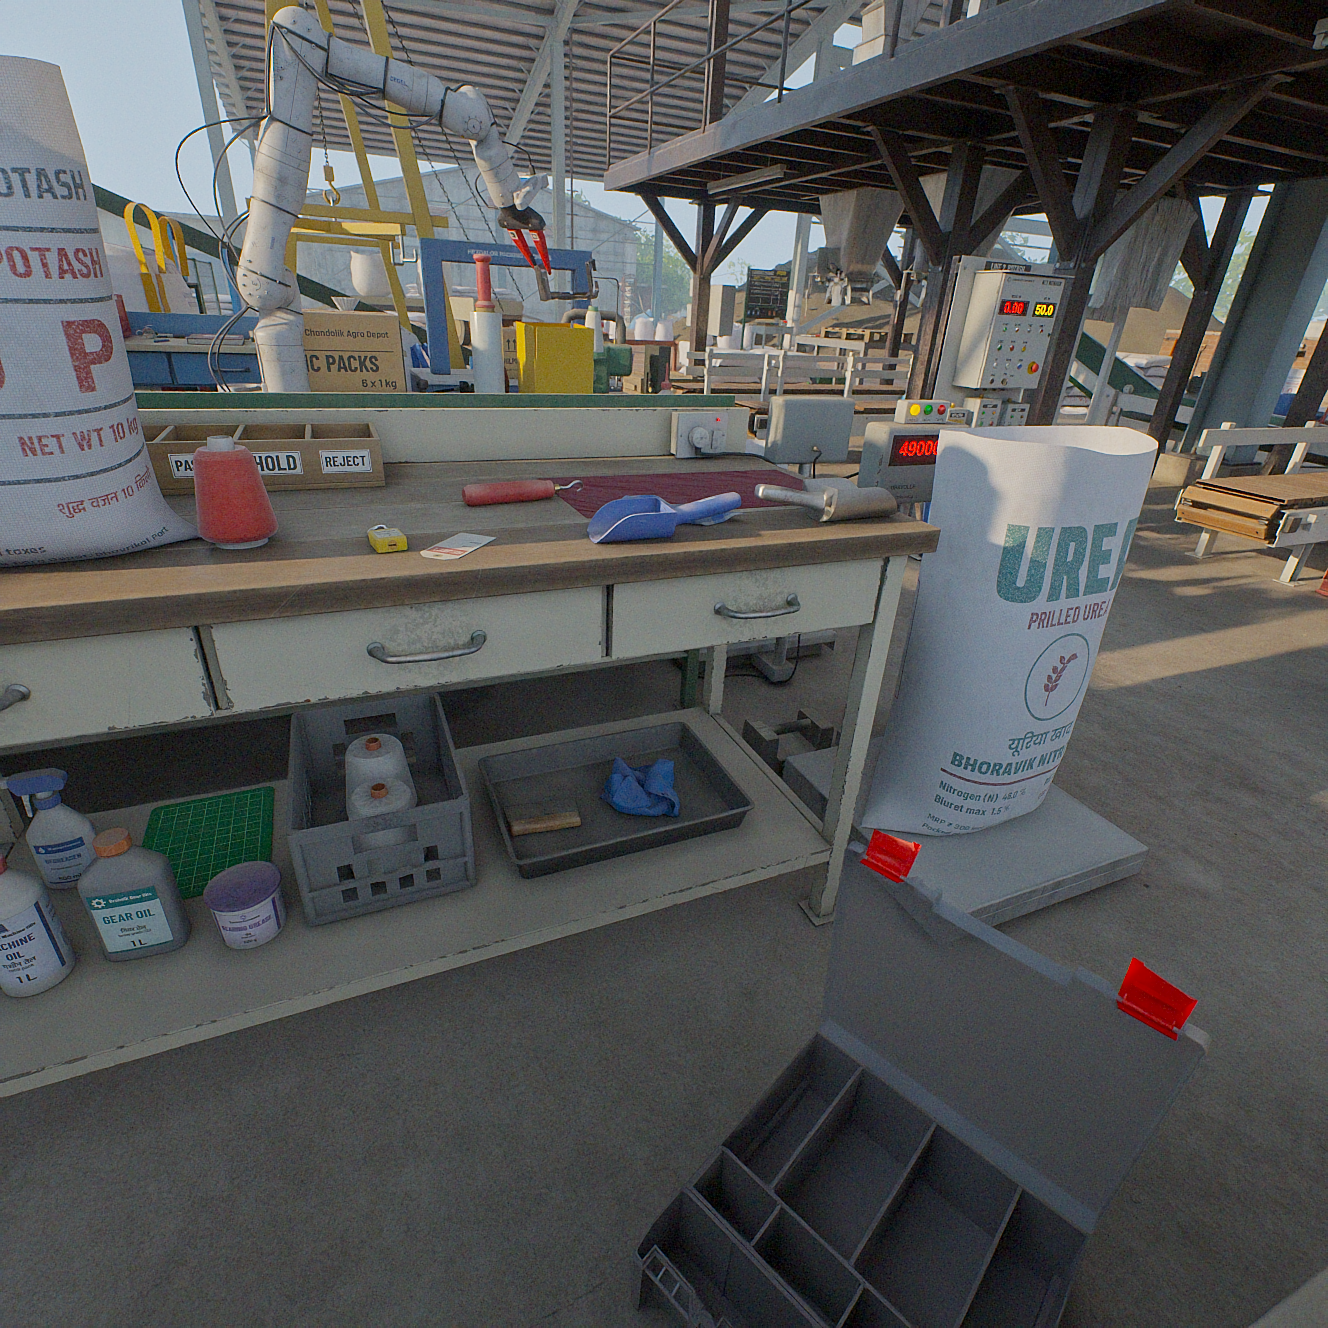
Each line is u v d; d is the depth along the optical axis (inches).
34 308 27.99
